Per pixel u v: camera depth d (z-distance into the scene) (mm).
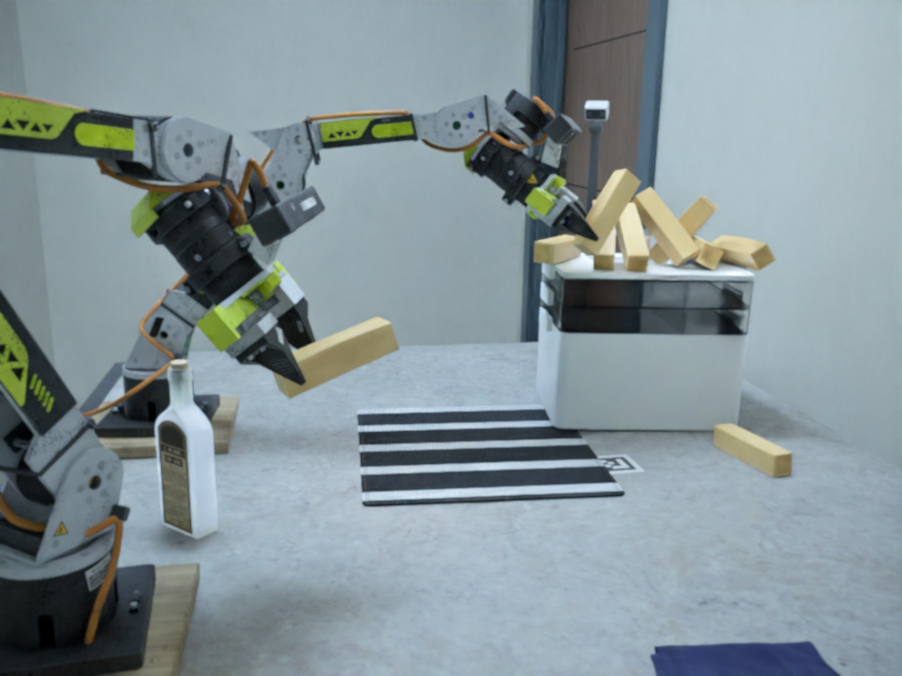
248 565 860
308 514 973
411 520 962
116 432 1146
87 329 3167
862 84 1317
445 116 1112
